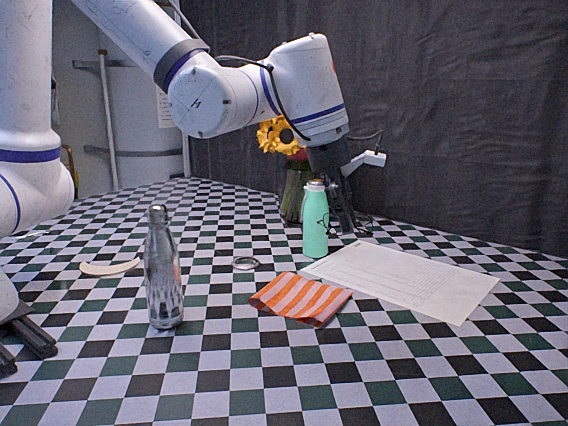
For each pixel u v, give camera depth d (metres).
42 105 0.907
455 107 1.353
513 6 1.194
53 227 1.475
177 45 0.624
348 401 0.691
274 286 1.016
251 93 0.678
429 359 0.795
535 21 1.167
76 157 2.950
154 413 0.664
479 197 1.358
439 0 1.303
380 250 1.292
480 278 1.115
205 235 1.408
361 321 0.917
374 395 0.704
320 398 0.697
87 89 2.920
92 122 2.989
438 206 1.466
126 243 1.337
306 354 0.807
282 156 1.829
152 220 0.820
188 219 1.564
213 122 0.607
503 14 1.210
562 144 1.193
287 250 1.290
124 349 0.819
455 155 1.379
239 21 1.819
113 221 1.539
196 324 0.903
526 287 1.069
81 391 0.710
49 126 0.949
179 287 0.872
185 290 1.046
